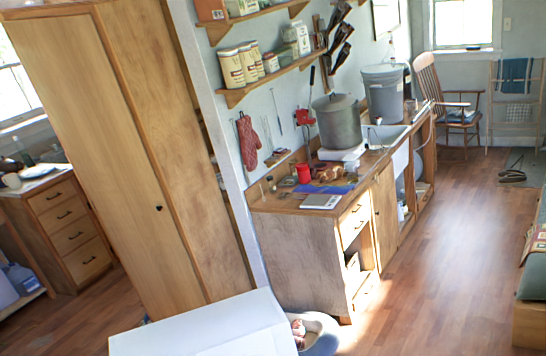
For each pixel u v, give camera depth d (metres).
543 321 2.882
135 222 2.812
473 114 5.328
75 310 3.884
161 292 3.139
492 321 3.281
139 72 2.335
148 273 3.062
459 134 5.893
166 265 2.958
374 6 4.328
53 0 2.397
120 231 2.903
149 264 3.005
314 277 3.220
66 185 3.790
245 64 2.615
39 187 3.578
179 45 2.520
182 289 3.051
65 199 3.810
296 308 3.461
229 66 2.530
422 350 3.122
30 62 2.356
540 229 3.363
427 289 3.645
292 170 3.442
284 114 3.276
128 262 3.059
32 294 3.907
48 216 3.690
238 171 2.905
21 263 4.005
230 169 2.871
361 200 3.199
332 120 3.293
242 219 3.080
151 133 2.449
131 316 3.741
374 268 3.676
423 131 4.602
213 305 2.385
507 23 5.033
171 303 3.177
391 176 3.669
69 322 3.759
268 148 3.158
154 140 2.473
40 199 3.617
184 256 2.856
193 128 2.712
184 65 2.581
